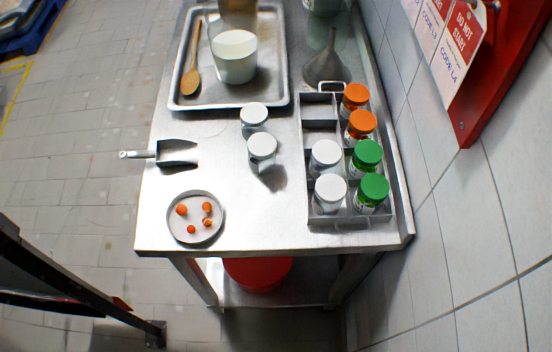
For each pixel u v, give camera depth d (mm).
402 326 724
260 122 733
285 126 819
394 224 718
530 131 322
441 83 429
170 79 882
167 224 693
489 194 413
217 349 1376
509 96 354
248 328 1421
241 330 1417
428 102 588
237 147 791
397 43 707
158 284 1489
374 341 932
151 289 1477
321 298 1289
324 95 833
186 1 1048
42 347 1306
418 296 647
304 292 1298
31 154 1775
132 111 1910
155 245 685
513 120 352
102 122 1876
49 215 1610
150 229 700
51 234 1566
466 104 424
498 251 390
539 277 306
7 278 834
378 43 836
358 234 707
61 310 963
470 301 454
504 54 324
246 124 738
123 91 1980
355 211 726
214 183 750
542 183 306
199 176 756
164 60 2096
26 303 959
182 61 885
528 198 331
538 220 313
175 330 1403
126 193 1680
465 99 425
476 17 321
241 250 688
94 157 1770
